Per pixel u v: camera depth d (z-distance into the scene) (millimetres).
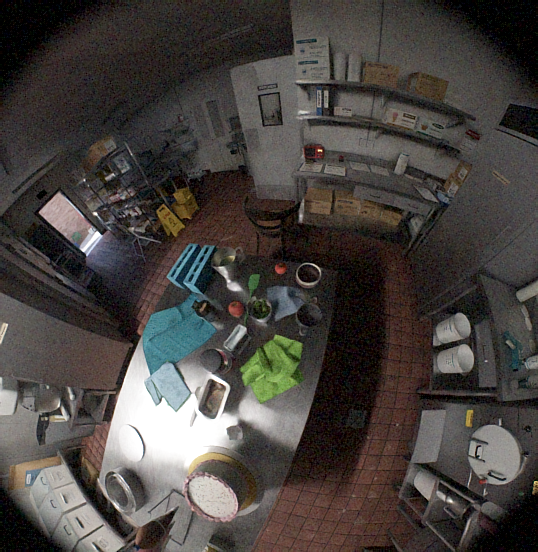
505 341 343
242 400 527
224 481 243
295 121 1432
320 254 1940
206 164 3833
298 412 482
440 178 1104
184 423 483
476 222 578
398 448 756
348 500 583
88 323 1140
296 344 601
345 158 1507
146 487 287
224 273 744
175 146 3316
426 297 1183
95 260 2951
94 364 1014
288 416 479
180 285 790
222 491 225
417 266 1418
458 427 398
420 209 1136
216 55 1058
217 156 3538
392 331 1342
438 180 1138
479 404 364
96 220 3311
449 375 802
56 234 2160
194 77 1633
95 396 1105
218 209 2796
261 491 262
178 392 549
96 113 1044
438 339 990
